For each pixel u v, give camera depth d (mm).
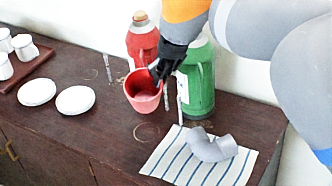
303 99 472
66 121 1367
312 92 462
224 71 1369
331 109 456
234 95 1385
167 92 1413
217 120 1303
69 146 1279
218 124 1290
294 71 474
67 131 1330
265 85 1311
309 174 1477
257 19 609
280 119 1280
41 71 1598
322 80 456
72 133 1321
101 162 1221
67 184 1560
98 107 1405
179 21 832
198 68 1141
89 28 1619
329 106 456
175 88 1443
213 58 1177
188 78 1188
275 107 1323
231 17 634
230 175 1135
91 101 1391
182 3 789
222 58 1336
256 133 1246
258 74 1296
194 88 1210
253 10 612
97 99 1438
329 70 456
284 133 1366
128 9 1425
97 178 1355
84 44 1710
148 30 1212
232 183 1115
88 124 1346
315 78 458
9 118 1406
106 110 1390
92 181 1397
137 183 1210
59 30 1742
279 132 1240
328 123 463
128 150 1243
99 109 1397
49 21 1739
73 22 1650
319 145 490
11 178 1945
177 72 1213
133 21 1207
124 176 1196
